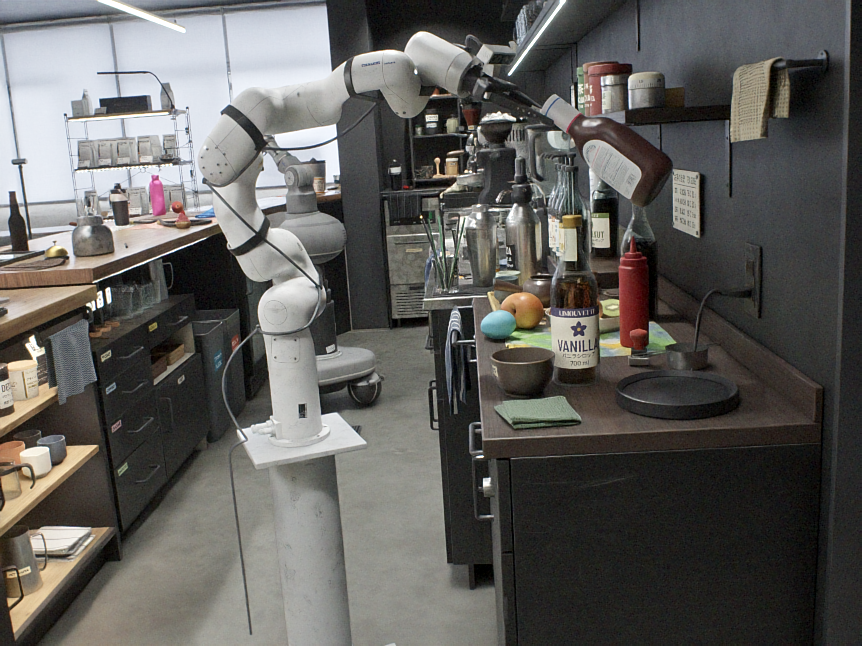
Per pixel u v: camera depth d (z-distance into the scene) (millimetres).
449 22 5953
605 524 1190
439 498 3033
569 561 1204
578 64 3325
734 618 1213
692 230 1737
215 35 6564
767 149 1308
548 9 2380
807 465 1161
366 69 1456
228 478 3342
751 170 1388
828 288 1111
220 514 3011
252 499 3126
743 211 1441
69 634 2288
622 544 1195
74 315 2479
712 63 1567
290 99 1534
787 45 1201
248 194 1624
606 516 1188
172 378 3254
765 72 1128
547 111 1415
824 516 1160
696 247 1754
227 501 3121
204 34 6566
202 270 4227
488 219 2273
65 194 6867
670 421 1192
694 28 1671
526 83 5946
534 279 1981
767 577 1197
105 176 6824
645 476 1173
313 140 6701
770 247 1320
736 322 1513
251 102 1486
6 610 1995
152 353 3453
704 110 1409
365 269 5812
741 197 1447
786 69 1108
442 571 2516
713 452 1162
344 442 1658
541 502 1187
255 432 1681
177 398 3296
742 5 1380
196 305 4265
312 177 3957
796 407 1209
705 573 1200
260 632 2250
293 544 1690
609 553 1199
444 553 2625
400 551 2656
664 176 1332
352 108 5594
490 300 2078
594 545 1197
